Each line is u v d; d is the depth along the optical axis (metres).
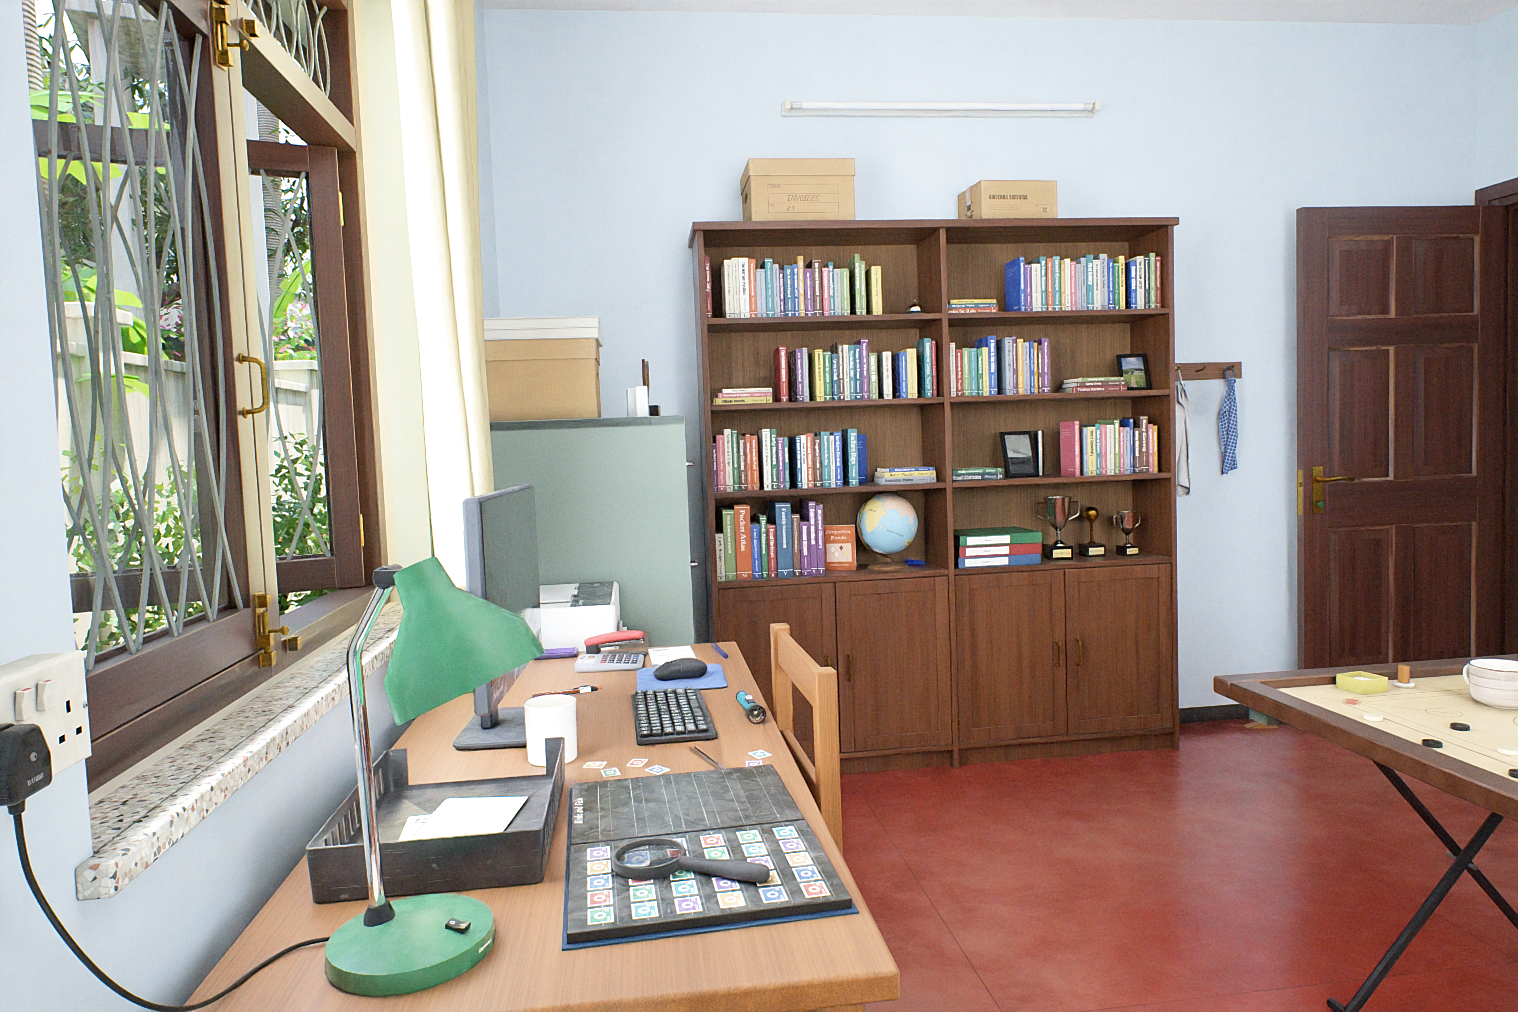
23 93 0.781
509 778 1.403
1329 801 3.112
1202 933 2.337
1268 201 3.900
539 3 3.460
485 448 2.062
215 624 1.300
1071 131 3.781
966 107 3.651
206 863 1.037
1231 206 3.882
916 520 3.562
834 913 0.983
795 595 3.443
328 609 1.821
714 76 3.597
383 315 2.166
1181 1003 2.058
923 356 3.503
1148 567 3.605
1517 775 1.515
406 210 2.159
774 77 3.625
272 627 1.497
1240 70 3.853
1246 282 3.909
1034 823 3.027
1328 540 3.840
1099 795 3.237
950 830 2.999
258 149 1.982
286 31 3.797
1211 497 3.943
